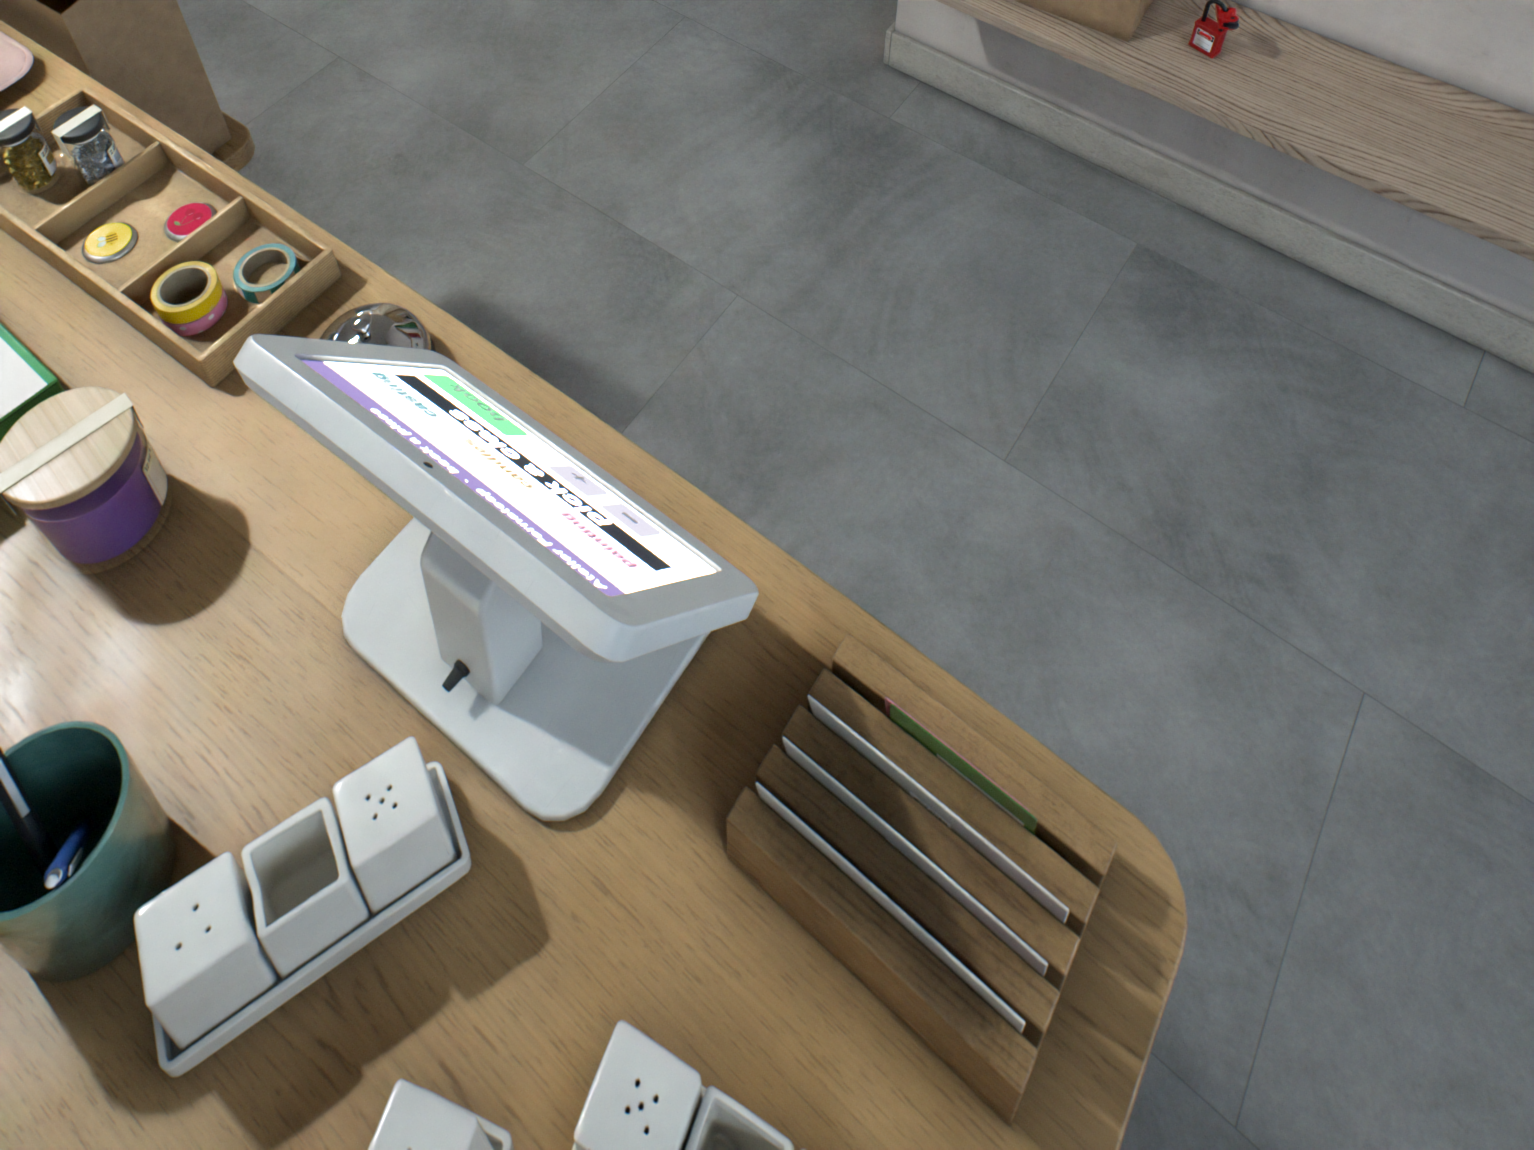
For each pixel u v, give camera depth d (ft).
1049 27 6.347
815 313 6.887
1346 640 5.758
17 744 2.370
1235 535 6.058
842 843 2.378
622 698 2.657
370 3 8.688
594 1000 2.374
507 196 7.484
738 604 2.438
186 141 3.778
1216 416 6.468
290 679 2.739
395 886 2.414
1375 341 6.774
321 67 8.262
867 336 6.785
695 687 2.703
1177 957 2.414
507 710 2.648
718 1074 2.307
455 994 2.386
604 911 2.456
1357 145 5.793
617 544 2.377
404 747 2.416
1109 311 6.889
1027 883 2.295
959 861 2.378
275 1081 2.325
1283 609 5.838
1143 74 6.111
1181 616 5.808
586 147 7.742
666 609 2.180
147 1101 2.320
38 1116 2.319
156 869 2.448
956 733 2.551
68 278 3.441
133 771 2.362
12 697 2.746
